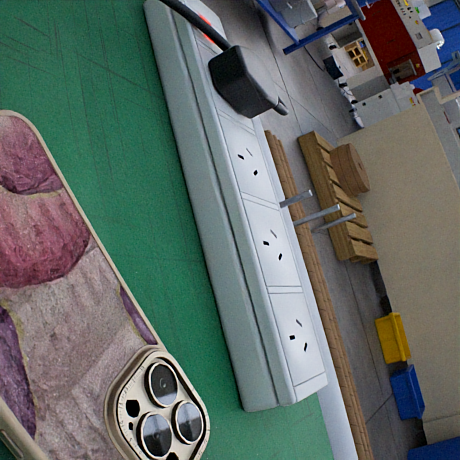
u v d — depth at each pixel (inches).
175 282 9.02
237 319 9.56
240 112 11.46
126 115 9.56
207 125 10.38
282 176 85.34
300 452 10.78
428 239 154.07
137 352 6.79
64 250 6.32
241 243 9.68
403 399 139.95
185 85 10.82
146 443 6.10
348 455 61.76
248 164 10.94
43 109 7.49
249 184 10.57
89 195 7.79
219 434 8.44
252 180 10.80
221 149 10.14
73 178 7.59
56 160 7.38
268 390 9.07
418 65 258.10
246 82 10.61
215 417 8.54
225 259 9.83
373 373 129.30
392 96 250.85
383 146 164.97
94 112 8.67
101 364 6.15
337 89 259.71
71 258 6.37
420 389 147.33
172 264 9.14
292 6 162.94
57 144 7.52
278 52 167.82
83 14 9.43
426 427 145.81
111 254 7.76
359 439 73.58
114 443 5.77
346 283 134.96
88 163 8.04
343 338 116.43
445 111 256.68
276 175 73.63
